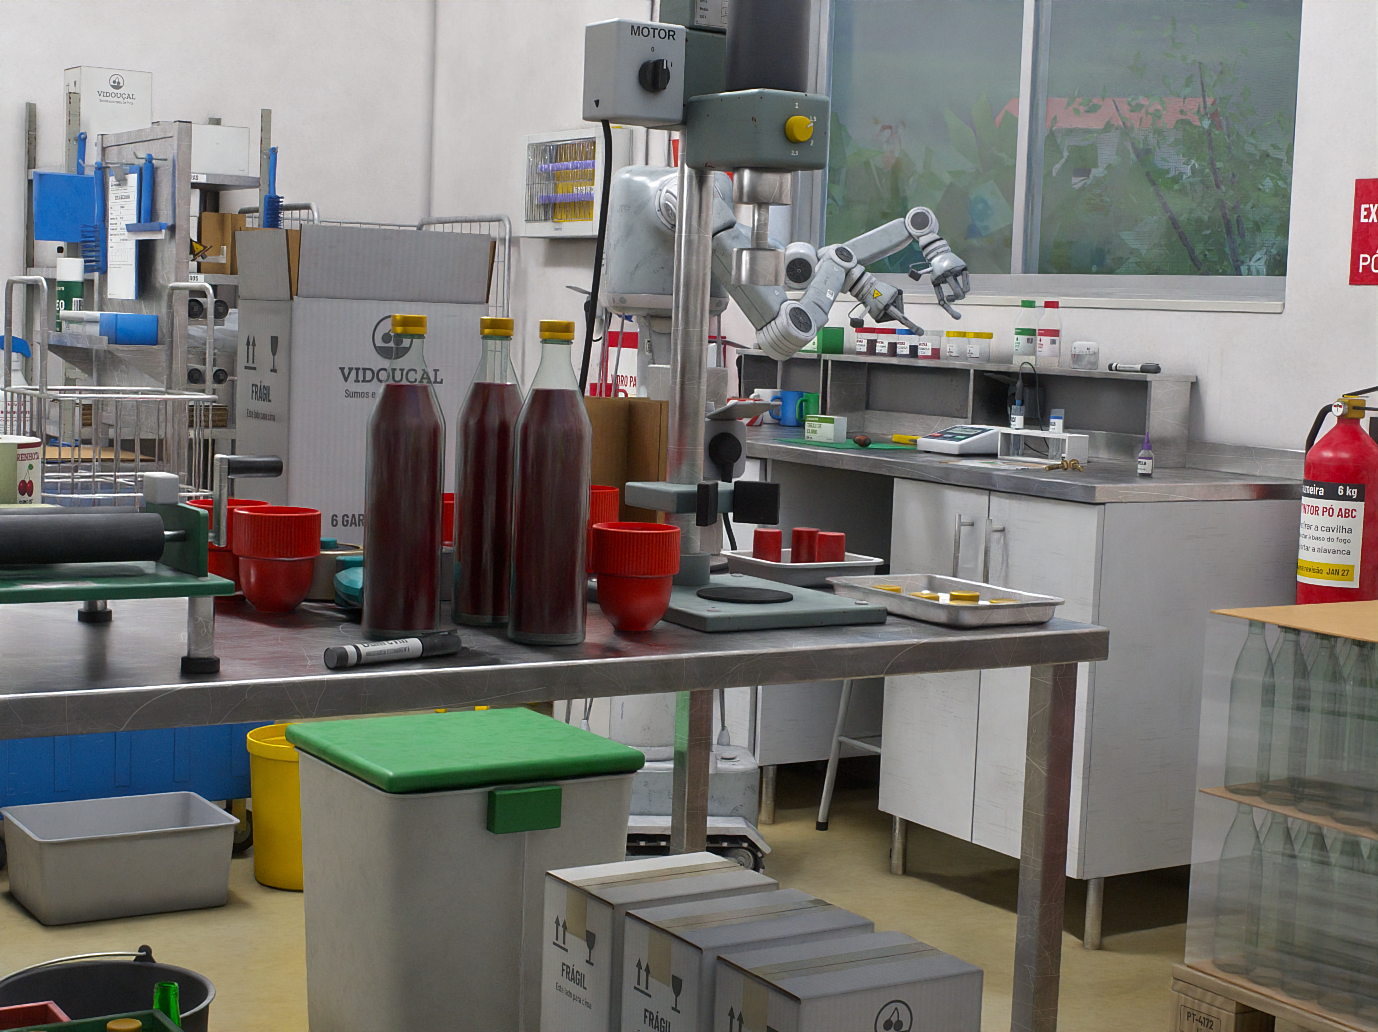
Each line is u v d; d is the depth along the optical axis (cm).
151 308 505.1
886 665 205.7
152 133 500.7
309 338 227.4
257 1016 353.4
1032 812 223.4
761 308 419.4
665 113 217.7
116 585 168.5
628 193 429.1
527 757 285.3
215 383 498.7
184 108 728.6
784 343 419.3
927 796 445.0
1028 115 519.7
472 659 185.5
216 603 213.2
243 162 692.6
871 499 511.3
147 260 507.1
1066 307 495.8
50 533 170.0
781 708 503.0
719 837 446.9
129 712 165.8
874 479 511.2
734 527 504.7
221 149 688.6
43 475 214.1
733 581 233.0
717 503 222.3
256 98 742.0
